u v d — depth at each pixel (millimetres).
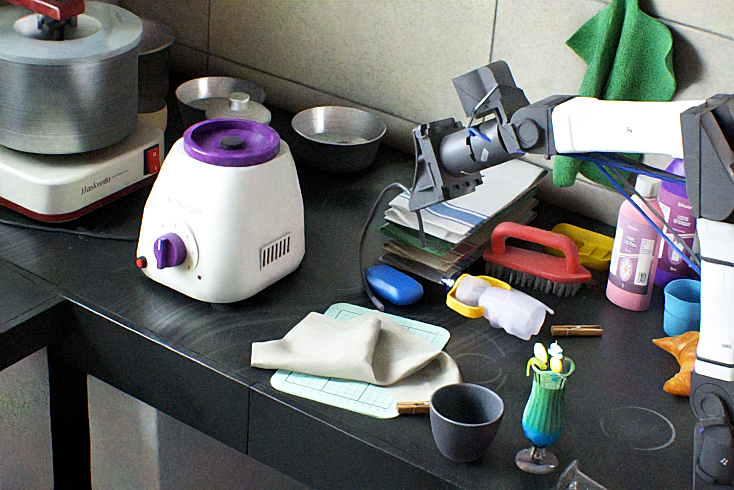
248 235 1970
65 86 2103
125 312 1976
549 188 2364
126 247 2139
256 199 1972
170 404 1946
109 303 1994
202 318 1978
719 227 1589
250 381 1850
